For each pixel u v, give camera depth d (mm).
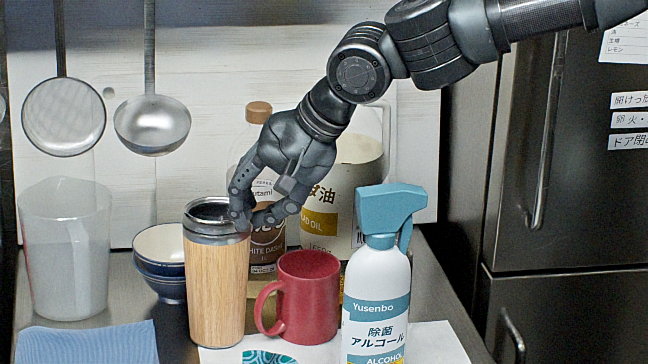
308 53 1798
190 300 1553
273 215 1493
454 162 1847
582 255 1723
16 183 1763
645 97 1635
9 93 1730
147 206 1787
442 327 1638
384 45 1320
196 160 1771
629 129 1651
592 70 1603
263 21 1773
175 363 1537
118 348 1552
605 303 1766
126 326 1595
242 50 1778
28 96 1460
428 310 1677
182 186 1773
